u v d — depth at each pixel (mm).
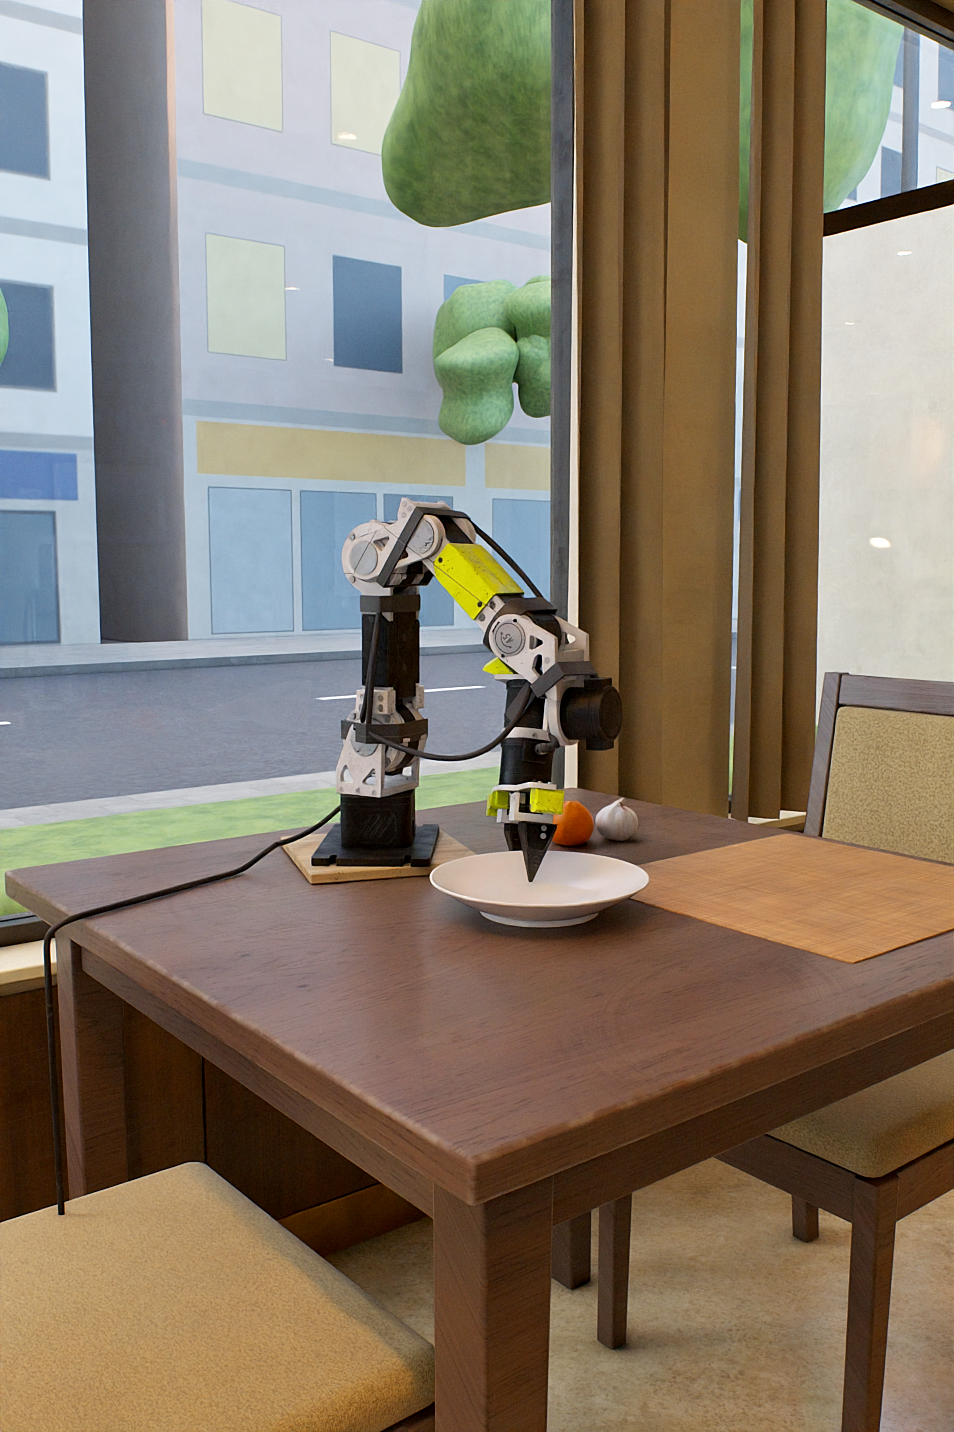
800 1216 1944
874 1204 1314
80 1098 1320
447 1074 790
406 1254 1920
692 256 2232
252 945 1067
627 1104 748
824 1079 959
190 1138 1751
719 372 2303
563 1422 1529
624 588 2137
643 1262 1894
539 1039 849
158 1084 1712
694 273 2239
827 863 1351
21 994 1581
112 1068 1339
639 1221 2016
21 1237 1122
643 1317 1750
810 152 2296
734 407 2338
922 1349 1666
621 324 2018
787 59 2221
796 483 2372
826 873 1306
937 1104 1403
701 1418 1534
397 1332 982
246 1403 895
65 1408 887
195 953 1044
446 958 1030
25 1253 1095
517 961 1021
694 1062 807
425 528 1270
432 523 1267
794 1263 1885
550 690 1215
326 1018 891
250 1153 1814
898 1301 1780
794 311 2338
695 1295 1804
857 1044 895
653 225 2048
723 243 2280
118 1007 1337
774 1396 1574
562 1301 1792
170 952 1047
